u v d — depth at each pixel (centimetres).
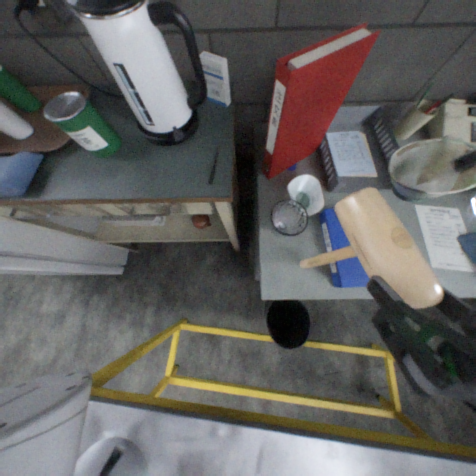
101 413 34.3
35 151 41.1
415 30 44.4
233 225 64.5
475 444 85.4
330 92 38.2
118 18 24.7
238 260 119.9
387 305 14.6
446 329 12.4
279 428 33.8
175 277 116.4
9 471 15.1
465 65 51.9
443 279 45.8
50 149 41.1
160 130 40.4
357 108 61.3
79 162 42.4
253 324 105.7
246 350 100.9
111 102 50.3
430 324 12.8
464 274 46.2
